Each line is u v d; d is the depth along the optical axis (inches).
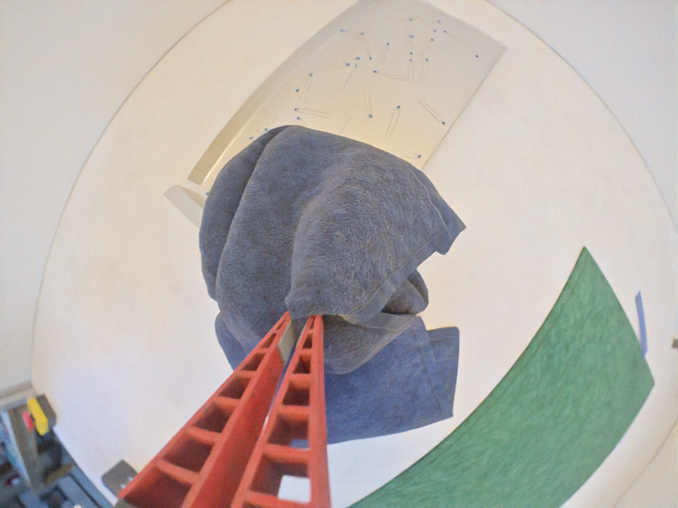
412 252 5.96
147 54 7.98
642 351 6.22
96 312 8.82
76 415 9.22
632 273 6.67
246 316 5.45
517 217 7.38
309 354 3.31
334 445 7.75
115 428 8.76
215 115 8.37
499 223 7.44
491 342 7.39
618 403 6.31
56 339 9.33
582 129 7.05
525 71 7.33
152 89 8.80
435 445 7.44
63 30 3.18
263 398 2.88
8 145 3.93
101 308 8.78
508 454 6.96
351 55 7.92
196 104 8.48
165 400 8.38
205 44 8.61
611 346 6.59
